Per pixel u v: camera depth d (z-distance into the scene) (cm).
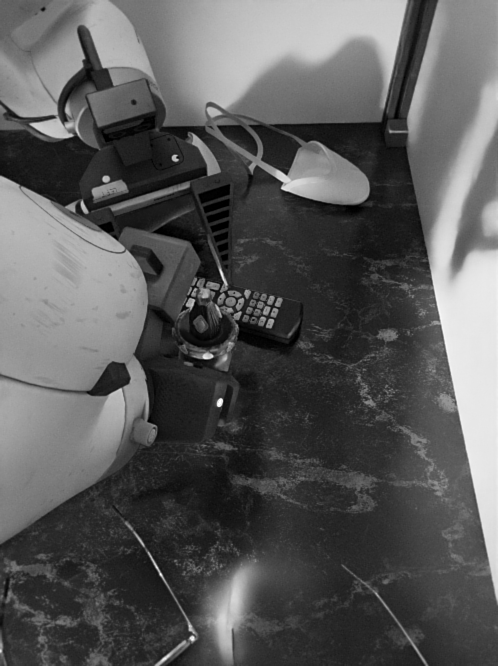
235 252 60.8
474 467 44.3
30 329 12.5
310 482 45.4
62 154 72.8
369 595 40.3
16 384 13.1
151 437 20.7
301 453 46.9
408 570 41.1
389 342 52.8
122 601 41.0
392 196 64.5
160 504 45.1
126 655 39.0
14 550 43.6
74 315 13.2
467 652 37.9
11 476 13.7
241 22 61.2
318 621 39.5
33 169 71.3
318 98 69.8
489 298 41.4
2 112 74.0
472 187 45.3
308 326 54.4
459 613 39.3
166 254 25.1
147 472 46.7
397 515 43.4
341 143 70.7
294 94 69.4
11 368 12.8
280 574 41.4
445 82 52.9
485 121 42.5
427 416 48.2
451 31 51.2
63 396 14.0
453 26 50.6
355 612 39.7
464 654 37.8
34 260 12.3
